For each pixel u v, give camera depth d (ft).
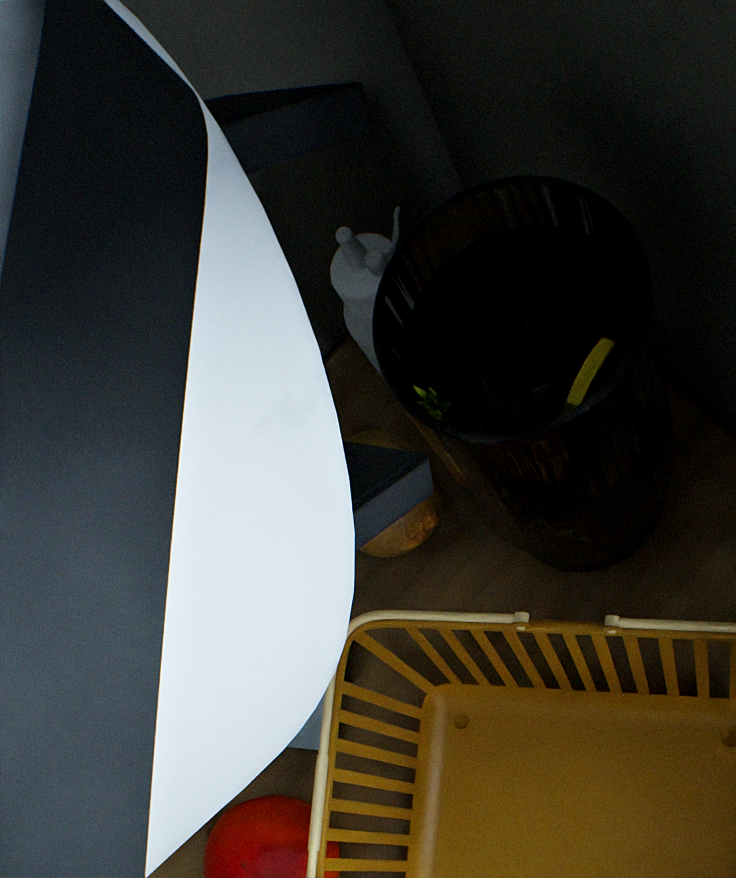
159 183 0.190
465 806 1.371
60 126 0.168
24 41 0.183
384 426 1.454
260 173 1.154
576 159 1.058
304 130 0.270
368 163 1.261
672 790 1.306
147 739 0.182
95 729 0.171
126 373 0.181
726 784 1.290
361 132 0.288
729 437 1.333
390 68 1.167
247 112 0.259
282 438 0.235
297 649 0.271
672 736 1.311
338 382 1.477
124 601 0.178
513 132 1.125
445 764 1.381
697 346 1.230
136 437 0.183
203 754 0.256
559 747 1.346
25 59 0.182
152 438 0.186
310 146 0.274
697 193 0.918
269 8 0.997
